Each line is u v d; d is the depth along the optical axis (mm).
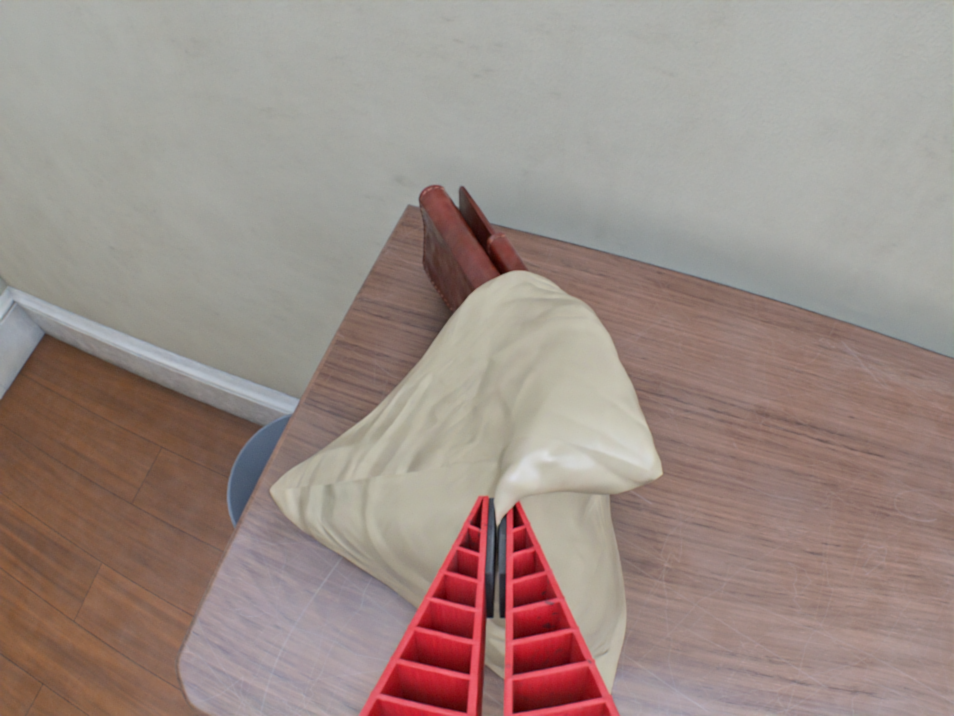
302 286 691
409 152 452
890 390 359
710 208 395
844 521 309
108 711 866
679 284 413
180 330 976
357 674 273
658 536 312
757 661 268
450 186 470
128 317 1030
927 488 316
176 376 1157
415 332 391
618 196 418
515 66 356
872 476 324
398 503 198
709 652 274
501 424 182
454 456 194
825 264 393
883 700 248
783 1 256
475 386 224
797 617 280
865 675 256
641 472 149
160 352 1109
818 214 361
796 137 321
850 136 303
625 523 317
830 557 298
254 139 495
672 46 306
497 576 164
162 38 418
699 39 295
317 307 723
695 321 394
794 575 294
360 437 252
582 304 221
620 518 319
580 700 110
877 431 342
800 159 333
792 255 400
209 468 1162
